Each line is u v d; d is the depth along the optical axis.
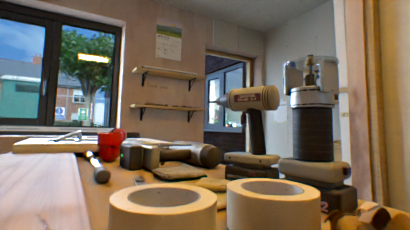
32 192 0.354
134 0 2.517
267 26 3.190
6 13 2.146
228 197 0.303
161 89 2.583
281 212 0.254
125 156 0.708
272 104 0.537
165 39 2.650
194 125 2.739
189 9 2.786
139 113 2.449
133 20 2.495
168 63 2.646
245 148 3.710
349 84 1.461
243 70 3.891
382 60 1.394
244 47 3.189
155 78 2.560
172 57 2.673
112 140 0.825
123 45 2.472
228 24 3.090
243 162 0.552
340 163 0.382
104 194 0.436
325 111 0.393
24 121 2.142
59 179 0.440
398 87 1.318
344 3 1.614
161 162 0.778
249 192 0.284
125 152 0.710
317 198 0.271
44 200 0.318
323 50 2.553
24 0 2.107
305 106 0.399
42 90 2.225
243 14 2.873
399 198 1.283
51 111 2.235
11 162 0.622
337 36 1.637
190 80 2.749
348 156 1.546
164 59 2.627
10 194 0.343
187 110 2.640
